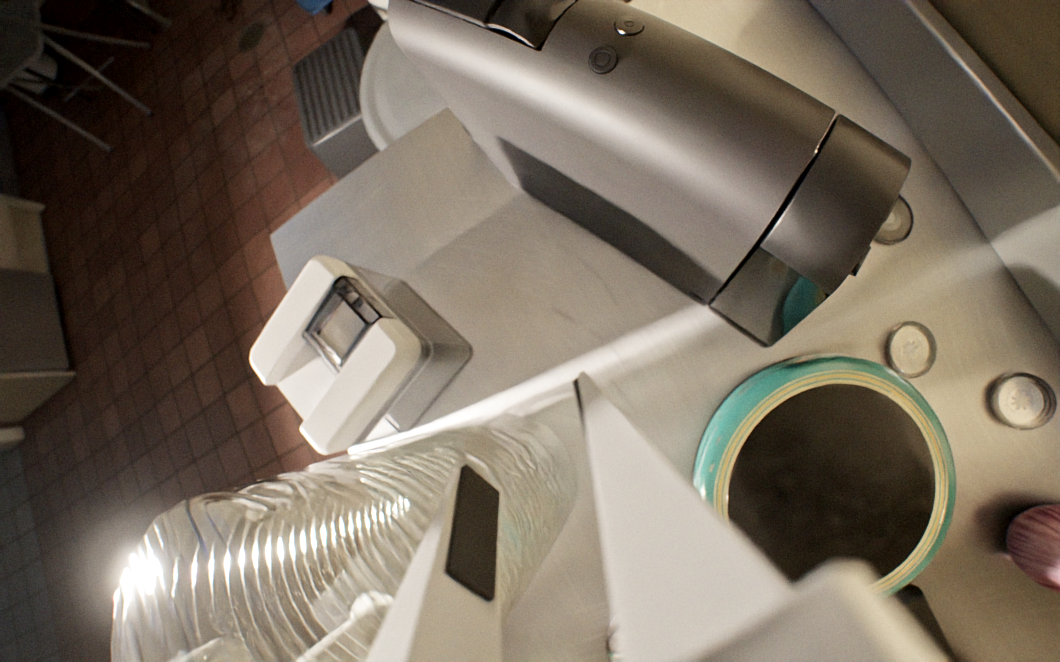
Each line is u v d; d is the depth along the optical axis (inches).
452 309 16.68
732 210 7.92
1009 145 10.18
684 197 8.57
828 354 12.11
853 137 6.76
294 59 66.05
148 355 69.15
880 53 12.63
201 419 64.40
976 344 12.21
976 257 12.40
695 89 7.37
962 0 10.01
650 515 1.98
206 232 67.26
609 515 2.19
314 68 51.99
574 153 10.17
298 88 52.42
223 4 73.34
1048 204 10.00
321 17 65.67
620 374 15.08
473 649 2.69
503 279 16.31
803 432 11.55
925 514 10.42
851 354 13.30
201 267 66.85
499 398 15.99
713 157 7.53
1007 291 12.08
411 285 17.16
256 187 65.02
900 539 10.53
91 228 77.72
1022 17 9.11
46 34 85.55
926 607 10.52
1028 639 11.16
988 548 11.60
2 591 76.25
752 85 7.18
